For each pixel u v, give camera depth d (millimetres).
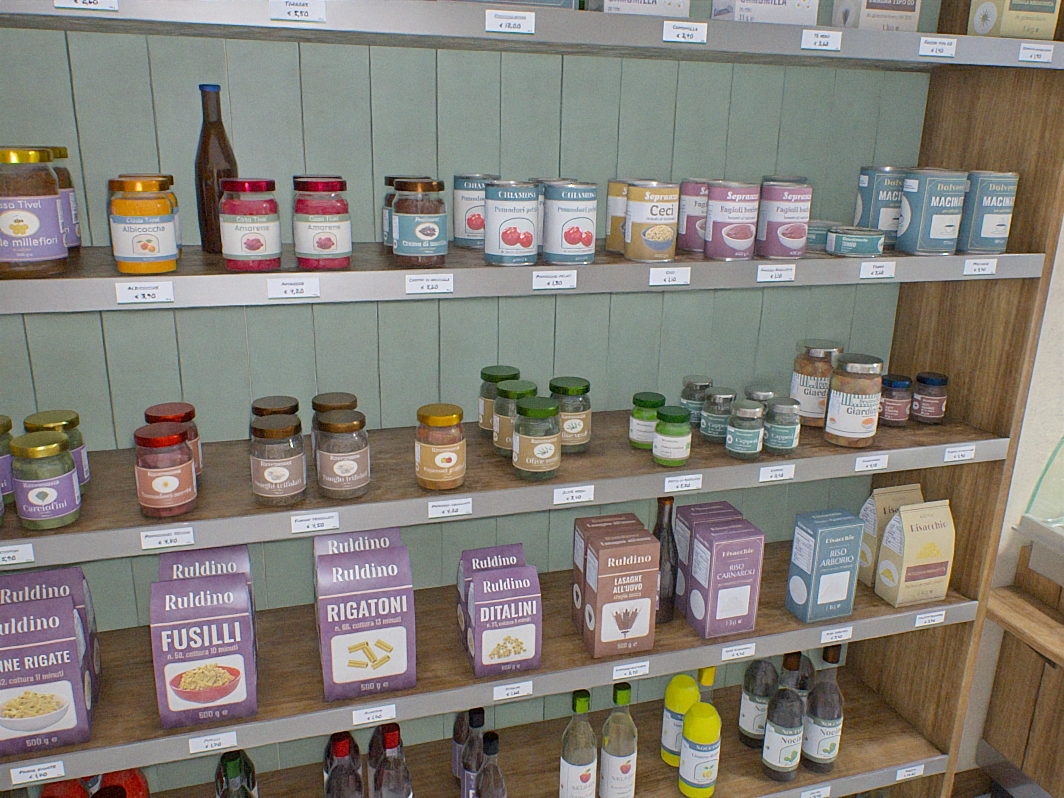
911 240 1419
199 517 1170
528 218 1193
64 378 1353
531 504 1288
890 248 1497
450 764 1683
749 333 1699
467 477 1323
